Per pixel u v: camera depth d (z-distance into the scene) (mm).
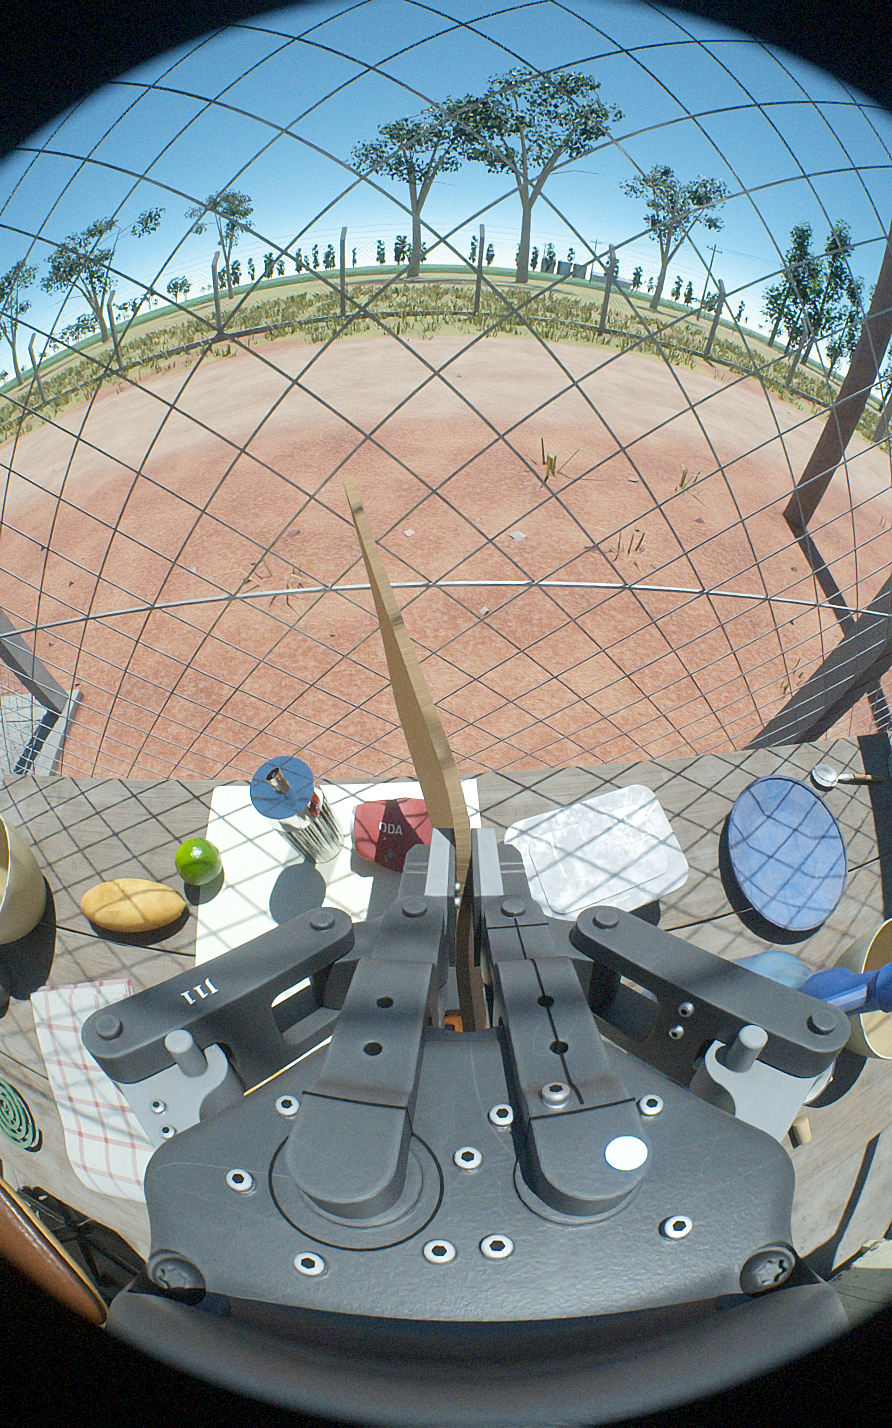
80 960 350
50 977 323
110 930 383
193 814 487
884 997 141
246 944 70
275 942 72
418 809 496
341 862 474
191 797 499
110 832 453
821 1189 517
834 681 751
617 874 423
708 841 517
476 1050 53
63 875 405
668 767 576
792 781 548
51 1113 205
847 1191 465
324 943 74
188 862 402
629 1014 76
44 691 1241
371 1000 56
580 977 79
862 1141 238
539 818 455
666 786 560
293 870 463
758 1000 54
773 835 520
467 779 548
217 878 444
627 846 440
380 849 465
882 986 146
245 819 490
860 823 535
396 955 73
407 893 100
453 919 95
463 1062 51
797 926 428
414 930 80
